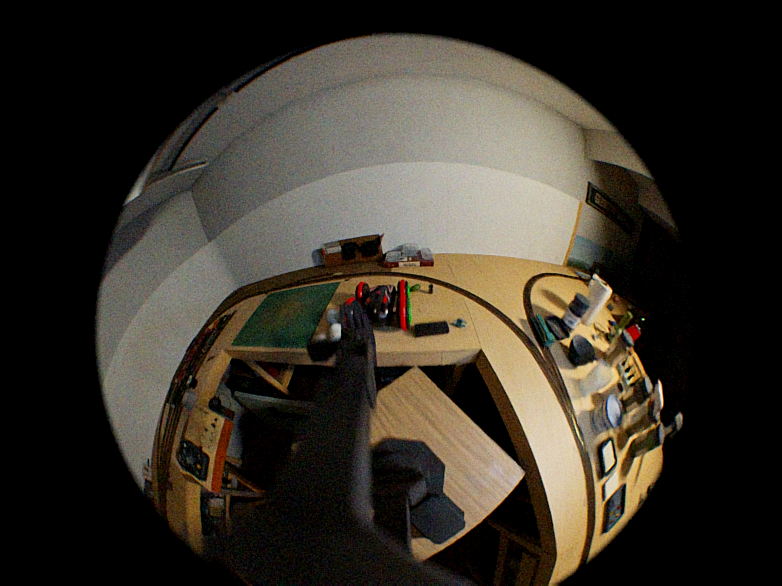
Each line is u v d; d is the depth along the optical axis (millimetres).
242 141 291
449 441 362
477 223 832
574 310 423
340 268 1003
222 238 808
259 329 695
